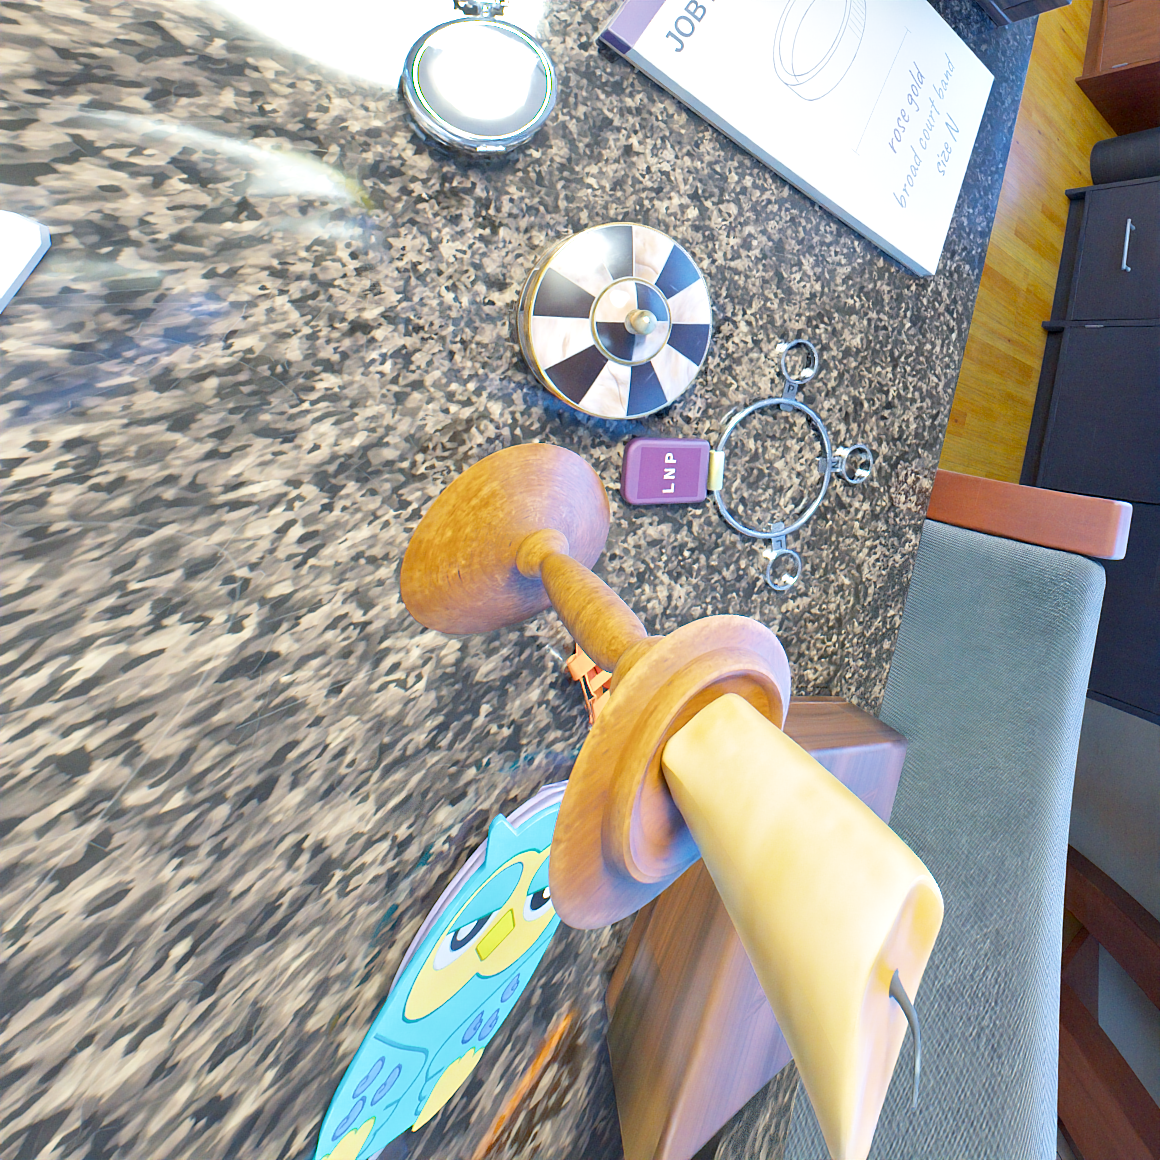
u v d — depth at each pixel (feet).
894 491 1.029
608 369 0.609
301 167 0.482
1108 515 1.065
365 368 0.497
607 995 0.594
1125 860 4.291
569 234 0.671
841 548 0.920
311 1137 0.481
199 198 0.445
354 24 0.518
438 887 0.514
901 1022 0.204
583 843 0.260
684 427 0.754
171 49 0.447
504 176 0.615
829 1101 0.184
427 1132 0.520
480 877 0.498
